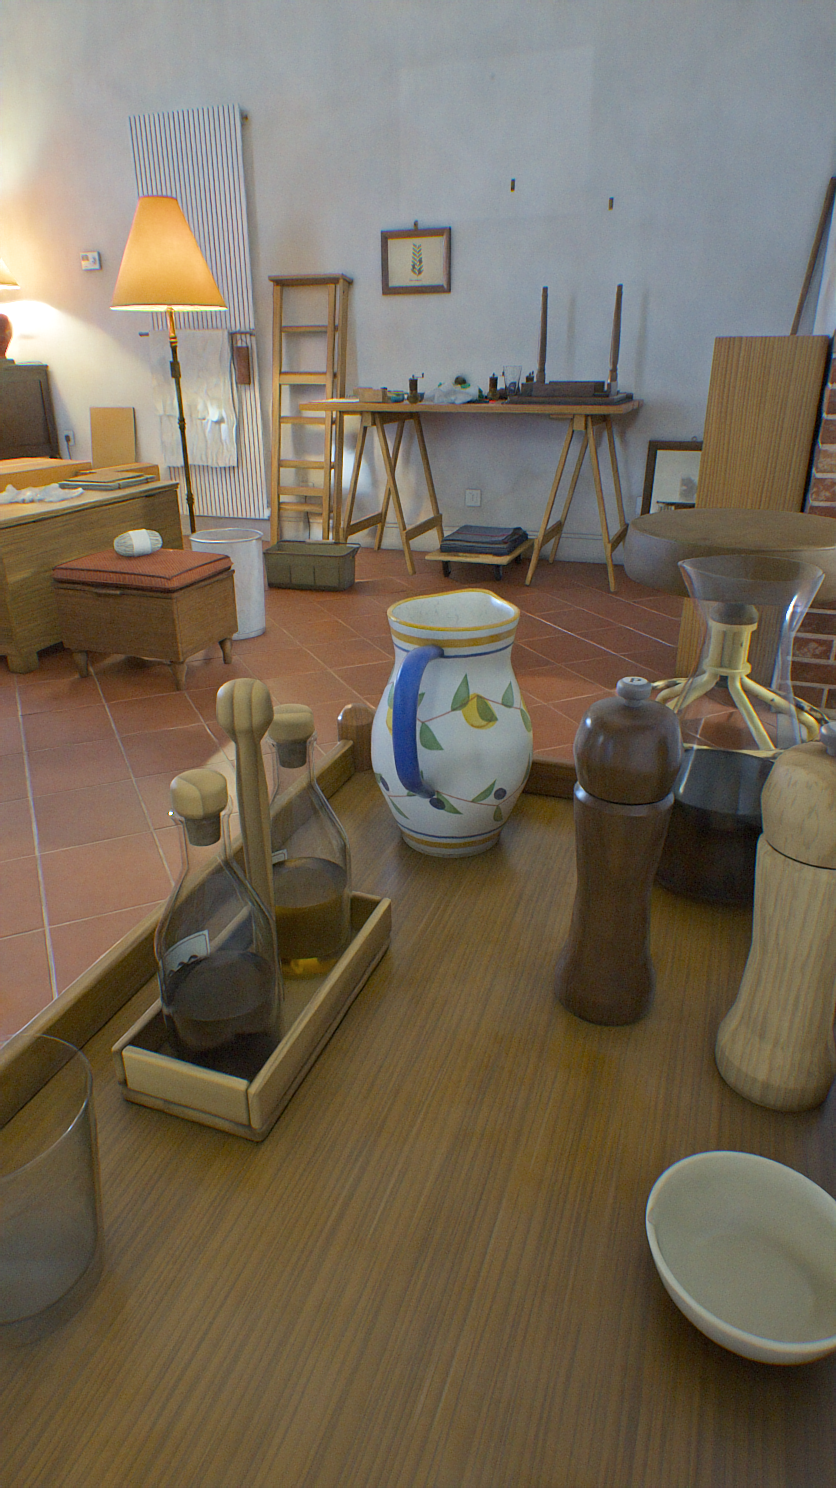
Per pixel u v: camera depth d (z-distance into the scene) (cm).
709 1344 32.4
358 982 50.0
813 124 361.3
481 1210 37.5
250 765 42.0
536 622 357.7
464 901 58.8
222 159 441.2
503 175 407.7
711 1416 30.2
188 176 449.8
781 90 360.7
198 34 430.9
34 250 505.7
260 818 43.2
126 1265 35.4
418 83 405.7
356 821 69.0
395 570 446.8
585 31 376.2
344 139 425.7
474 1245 36.0
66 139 474.2
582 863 45.8
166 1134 41.3
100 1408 30.6
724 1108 42.5
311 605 385.0
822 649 253.6
